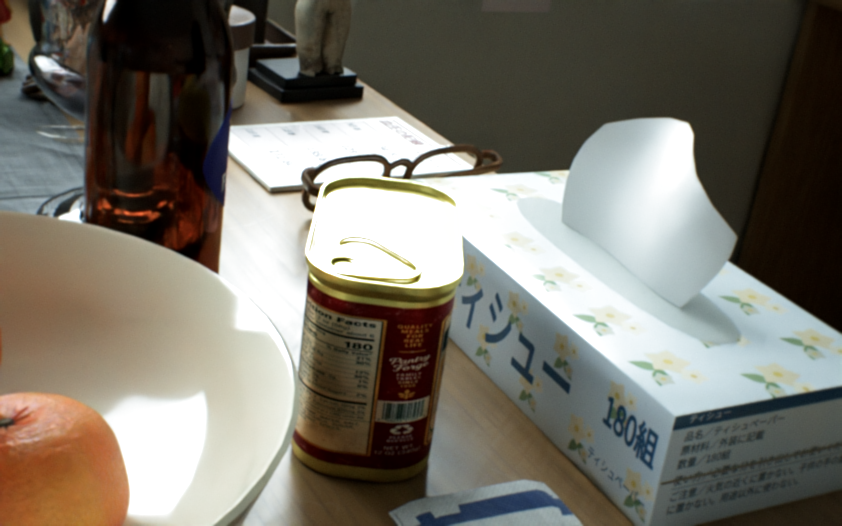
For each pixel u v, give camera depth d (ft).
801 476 1.479
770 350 1.499
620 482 1.420
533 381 1.580
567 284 1.604
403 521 1.328
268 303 1.808
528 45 4.630
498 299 1.648
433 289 1.303
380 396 1.358
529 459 1.505
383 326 1.320
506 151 4.804
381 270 1.347
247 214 2.116
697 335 1.510
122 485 1.137
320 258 1.355
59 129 2.382
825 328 1.583
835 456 1.496
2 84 2.597
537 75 4.715
